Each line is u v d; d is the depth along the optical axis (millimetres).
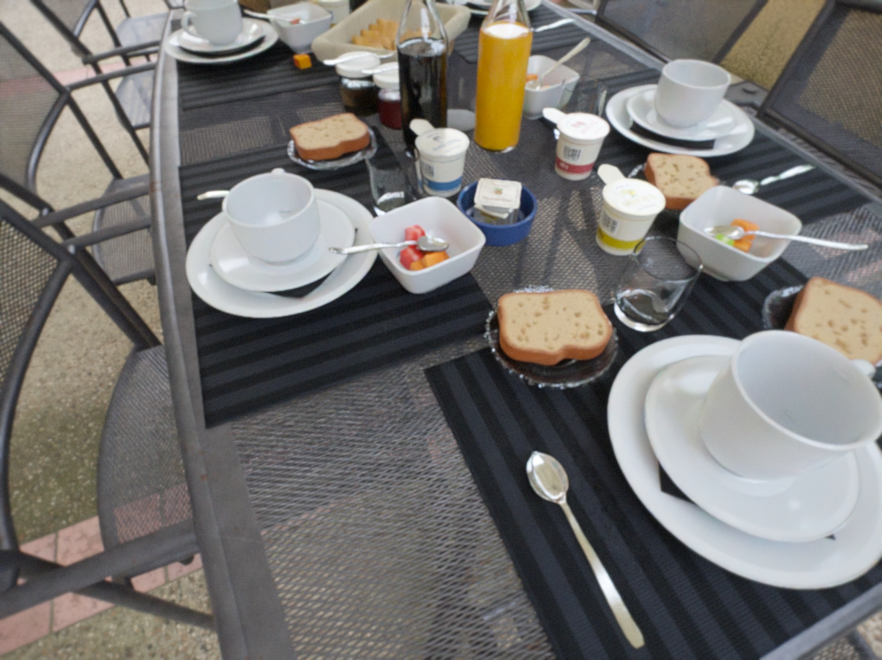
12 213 637
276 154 685
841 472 354
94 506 1092
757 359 358
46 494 1109
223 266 495
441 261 481
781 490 357
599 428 408
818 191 626
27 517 1076
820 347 331
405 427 411
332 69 867
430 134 596
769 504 347
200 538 356
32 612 958
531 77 745
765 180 640
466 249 510
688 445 380
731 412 319
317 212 494
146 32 1812
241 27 885
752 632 314
